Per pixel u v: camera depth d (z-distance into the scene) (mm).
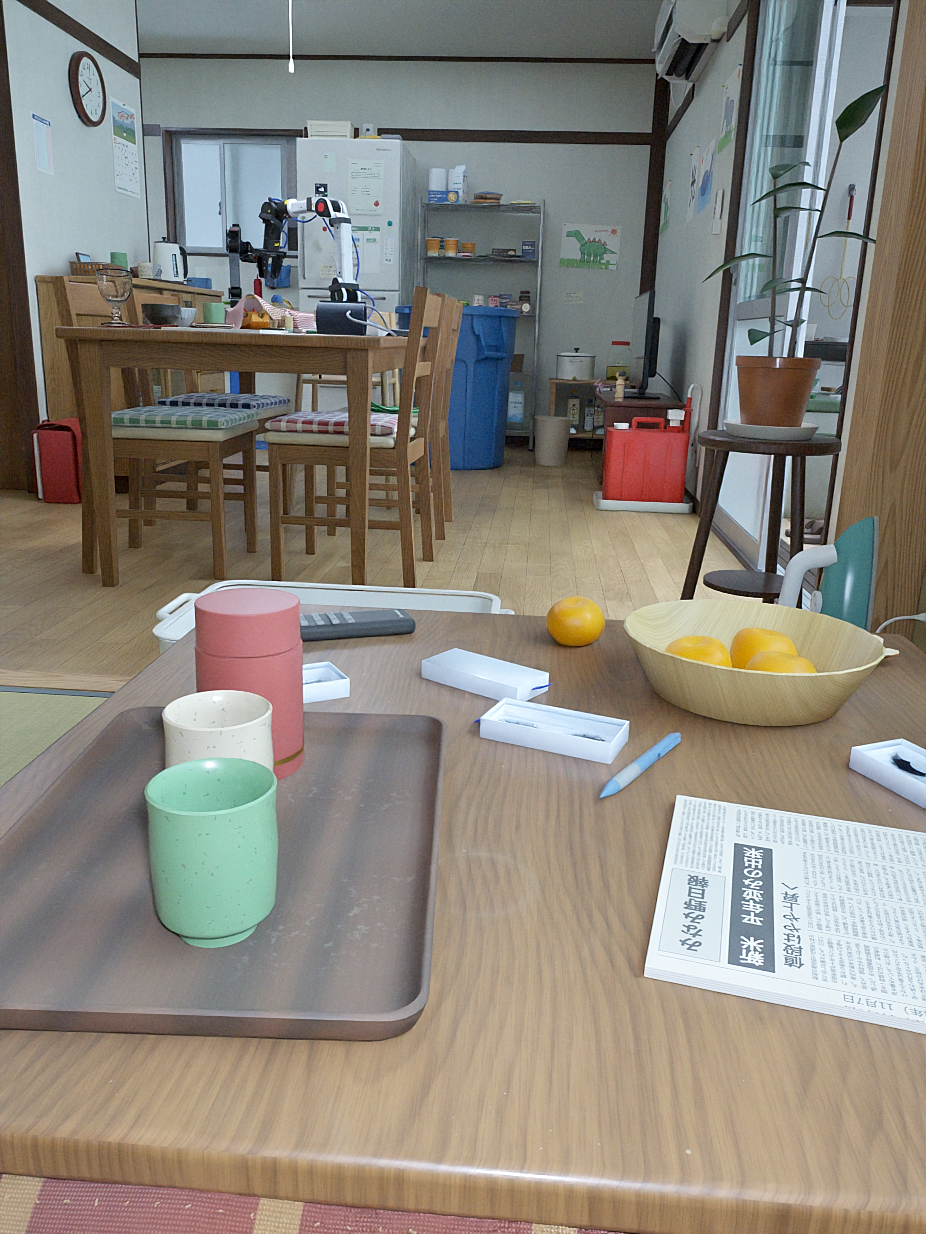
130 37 4764
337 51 6014
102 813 631
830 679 780
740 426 1961
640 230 6249
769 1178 375
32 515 3680
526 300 6291
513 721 812
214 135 6399
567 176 6196
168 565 2972
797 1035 454
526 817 654
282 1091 411
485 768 726
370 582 2845
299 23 5491
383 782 687
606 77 6022
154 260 4803
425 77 6103
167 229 6472
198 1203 384
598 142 6116
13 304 3946
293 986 470
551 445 5566
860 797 698
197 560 3048
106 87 4538
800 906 547
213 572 2903
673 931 520
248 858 480
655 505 4162
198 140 6440
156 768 697
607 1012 466
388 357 2898
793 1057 440
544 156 6174
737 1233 372
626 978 491
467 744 768
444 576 2944
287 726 680
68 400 4114
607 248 6293
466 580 2904
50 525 3508
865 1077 429
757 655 856
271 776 505
